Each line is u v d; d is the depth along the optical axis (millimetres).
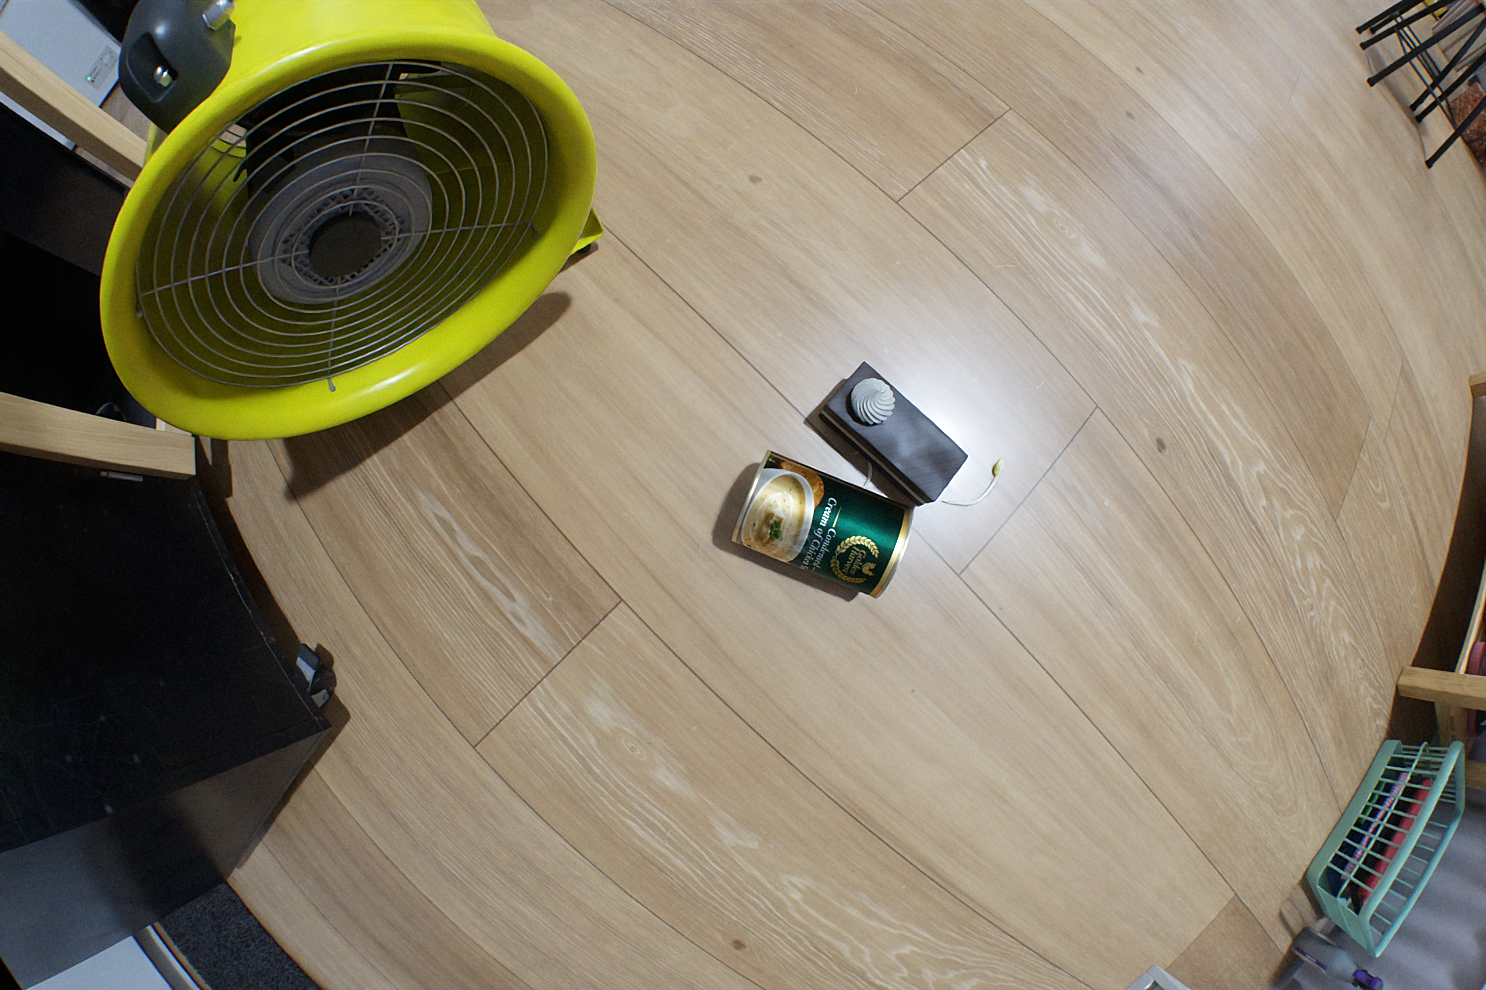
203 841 277
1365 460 521
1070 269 540
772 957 468
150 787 183
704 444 521
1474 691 289
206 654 323
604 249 540
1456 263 574
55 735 120
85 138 191
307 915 457
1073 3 589
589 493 517
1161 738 490
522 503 516
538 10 580
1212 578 507
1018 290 537
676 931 472
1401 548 507
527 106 341
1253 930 447
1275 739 485
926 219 544
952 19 577
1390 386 534
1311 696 489
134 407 435
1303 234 556
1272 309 541
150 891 200
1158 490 517
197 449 521
